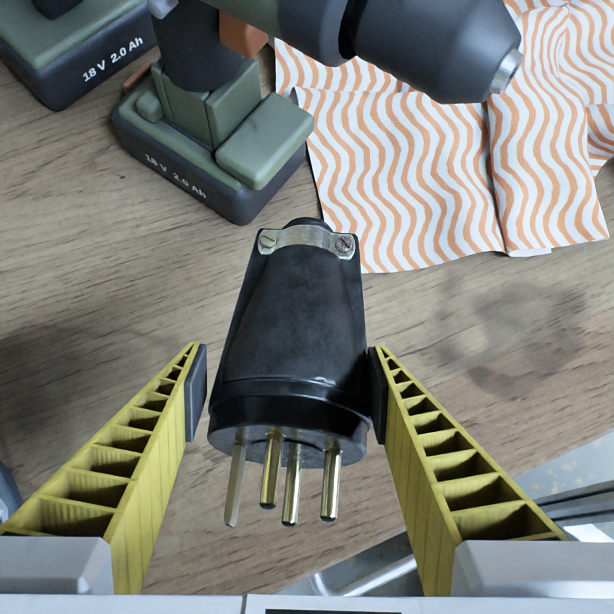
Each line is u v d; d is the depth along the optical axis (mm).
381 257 426
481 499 124
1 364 401
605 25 498
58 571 89
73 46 438
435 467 131
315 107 449
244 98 379
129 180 451
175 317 413
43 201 444
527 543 98
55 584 87
